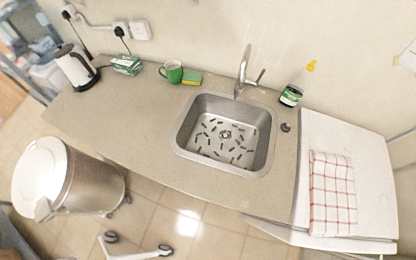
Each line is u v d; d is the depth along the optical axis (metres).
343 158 0.478
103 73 0.726
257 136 0.704
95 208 0.765
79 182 0.622
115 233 0.981
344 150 0.517
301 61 0.502
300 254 0.911
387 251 0.295
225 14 0.455
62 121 0.559
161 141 0.524
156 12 0.514
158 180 0.452
